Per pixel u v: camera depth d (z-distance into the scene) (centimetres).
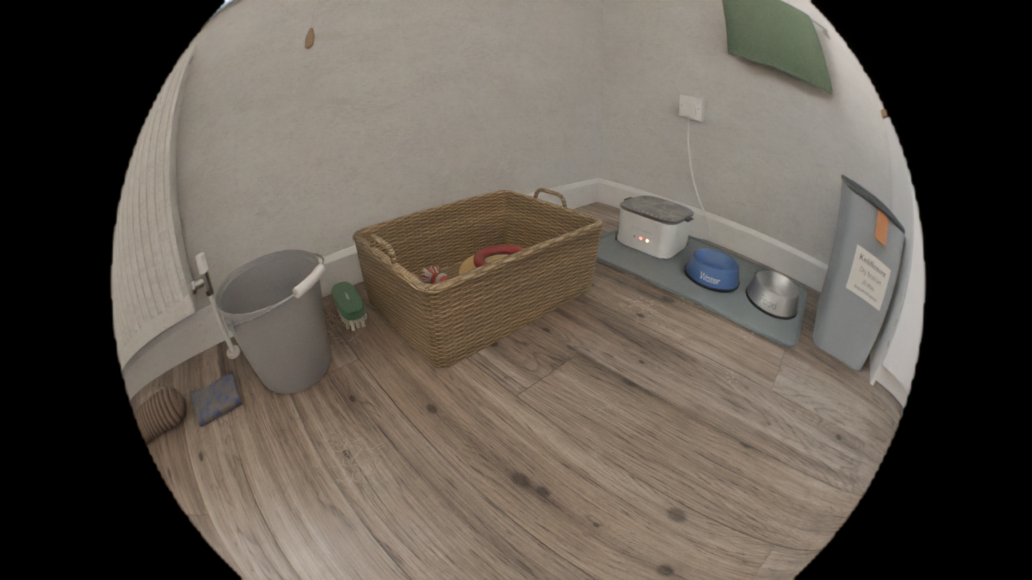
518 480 44.1
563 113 117.4
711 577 25.2
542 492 42.3
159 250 35.6
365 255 69.8
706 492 39.1
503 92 97.5
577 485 43.1
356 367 61.9
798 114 73.7
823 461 35.6
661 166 122.3
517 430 51.9
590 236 77.7
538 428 52.3
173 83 19.5
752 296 81.3
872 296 46.1
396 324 70.0
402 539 34.2
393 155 83.2
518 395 58.3
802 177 82.2
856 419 39.7
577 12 101.0
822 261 84.8
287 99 57.4
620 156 133.4
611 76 121.1
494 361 65.4
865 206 42.7
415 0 65.2
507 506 40.3
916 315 24.7
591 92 122.7
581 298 83.9
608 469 45.2
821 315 63.5
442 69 81.3
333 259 80.9
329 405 53.1
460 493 41.8
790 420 47.2
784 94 74.5
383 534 34.3
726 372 60.9
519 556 33.5
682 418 52.4
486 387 59.7
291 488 36.9
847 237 50.8
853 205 46.4
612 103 126.2
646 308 80.4
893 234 35.2
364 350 66.2
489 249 92.7
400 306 64.2
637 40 105.8
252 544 23.4
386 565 29.9
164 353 46.8
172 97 22.7
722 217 111.4
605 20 110.2
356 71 66.2
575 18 101.8
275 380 50.9
